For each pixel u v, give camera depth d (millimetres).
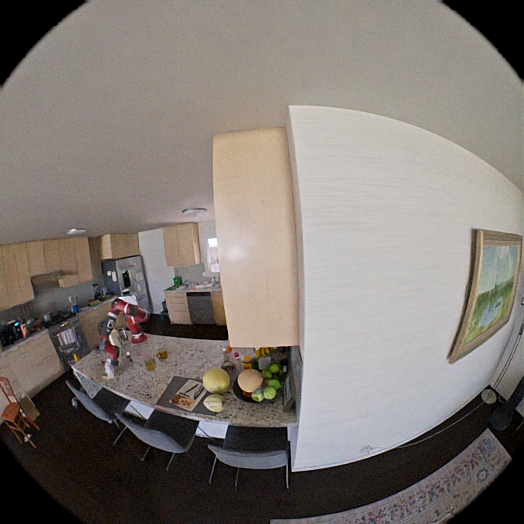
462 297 548
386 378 634
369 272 564
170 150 711
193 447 1072
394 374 629
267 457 502
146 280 4475
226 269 745
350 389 649
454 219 499
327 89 378
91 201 1029
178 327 3820
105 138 422
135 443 908
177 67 242
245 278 746
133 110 349
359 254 557
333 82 339
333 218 545
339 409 675
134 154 637
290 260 724
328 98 425
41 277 1462
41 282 1420
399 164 492
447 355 604
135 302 1587
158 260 4356
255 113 531
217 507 441
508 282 452
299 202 556
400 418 695
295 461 803
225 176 685
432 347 598
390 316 584
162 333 3491
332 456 783
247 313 770
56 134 224
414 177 493
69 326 1830
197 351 1537
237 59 258
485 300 495
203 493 565
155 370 1193
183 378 1145
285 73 322
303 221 552
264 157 664
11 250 809
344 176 519
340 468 766
